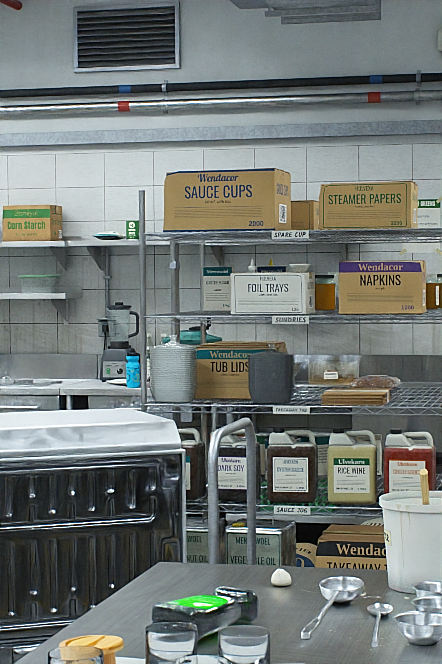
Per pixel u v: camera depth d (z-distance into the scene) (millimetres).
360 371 8524
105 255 8836
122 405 8153
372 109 8477
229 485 5804
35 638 5009
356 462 5691
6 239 8715
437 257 8426
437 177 8409
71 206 8898
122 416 5369
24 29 8923
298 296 5730
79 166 8878
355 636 2780
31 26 8912
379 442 6519
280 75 8587
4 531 4945
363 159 8499
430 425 7792
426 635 2688
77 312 8915
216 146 8687
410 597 3113
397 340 8494
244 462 5787
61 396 8266
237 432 5845
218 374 6009
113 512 5075
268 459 5757
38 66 8912
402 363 8469
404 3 8414
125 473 5083
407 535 3139
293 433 5786
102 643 2425
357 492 5695
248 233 5872
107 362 8594
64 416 5390
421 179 8430
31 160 8944
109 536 5079
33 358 8963
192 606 2772
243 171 5792
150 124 8771
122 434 5101
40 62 8908
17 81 8945
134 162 8801
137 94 8782
